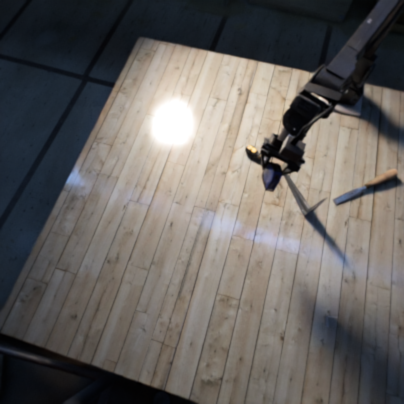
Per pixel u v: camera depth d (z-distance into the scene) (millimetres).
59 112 2192
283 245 911
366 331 819
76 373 1237
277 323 829
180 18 2548
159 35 2475
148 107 1113
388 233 922
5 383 1548
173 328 828
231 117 1092
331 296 854
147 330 826
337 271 880
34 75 2328
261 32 2475
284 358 797
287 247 909
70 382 1546
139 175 1007
